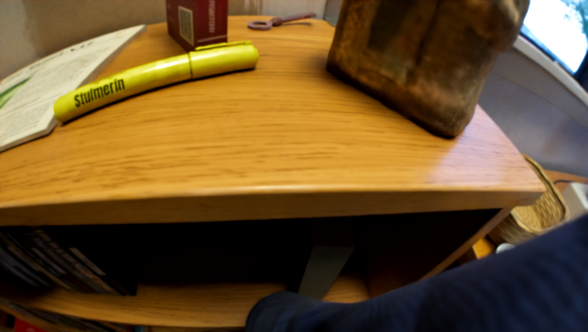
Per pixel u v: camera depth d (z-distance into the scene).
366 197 0.090
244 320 0.303
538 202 0.403
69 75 0.108
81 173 0.070
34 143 0.074
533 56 0.253
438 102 0.105
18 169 0.063
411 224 0.247
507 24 0.062
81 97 0.082
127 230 0.285
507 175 0.112
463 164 0.107
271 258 0.364
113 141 0.082
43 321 0.381
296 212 0.091
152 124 0.091
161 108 0.099
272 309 0.204
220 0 0.105
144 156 0.080
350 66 0.127
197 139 0.089
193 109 0.100
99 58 0.125
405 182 0.091
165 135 0.088
